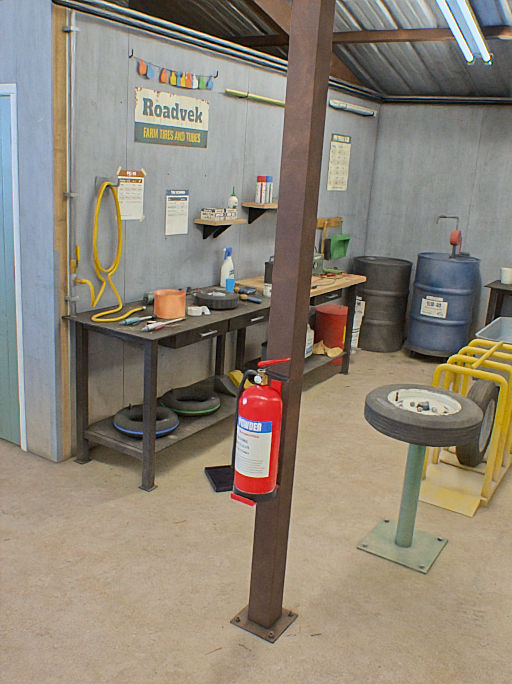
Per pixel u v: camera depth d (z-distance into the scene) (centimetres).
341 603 267.0
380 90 648.3
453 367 351.4
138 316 361.9
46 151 325.8
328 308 590.4
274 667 230.0
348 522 329.4
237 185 467.4
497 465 372.7
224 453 398.2
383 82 621.7
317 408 482.9
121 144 363.2
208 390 421.6
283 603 264.7
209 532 312.2
